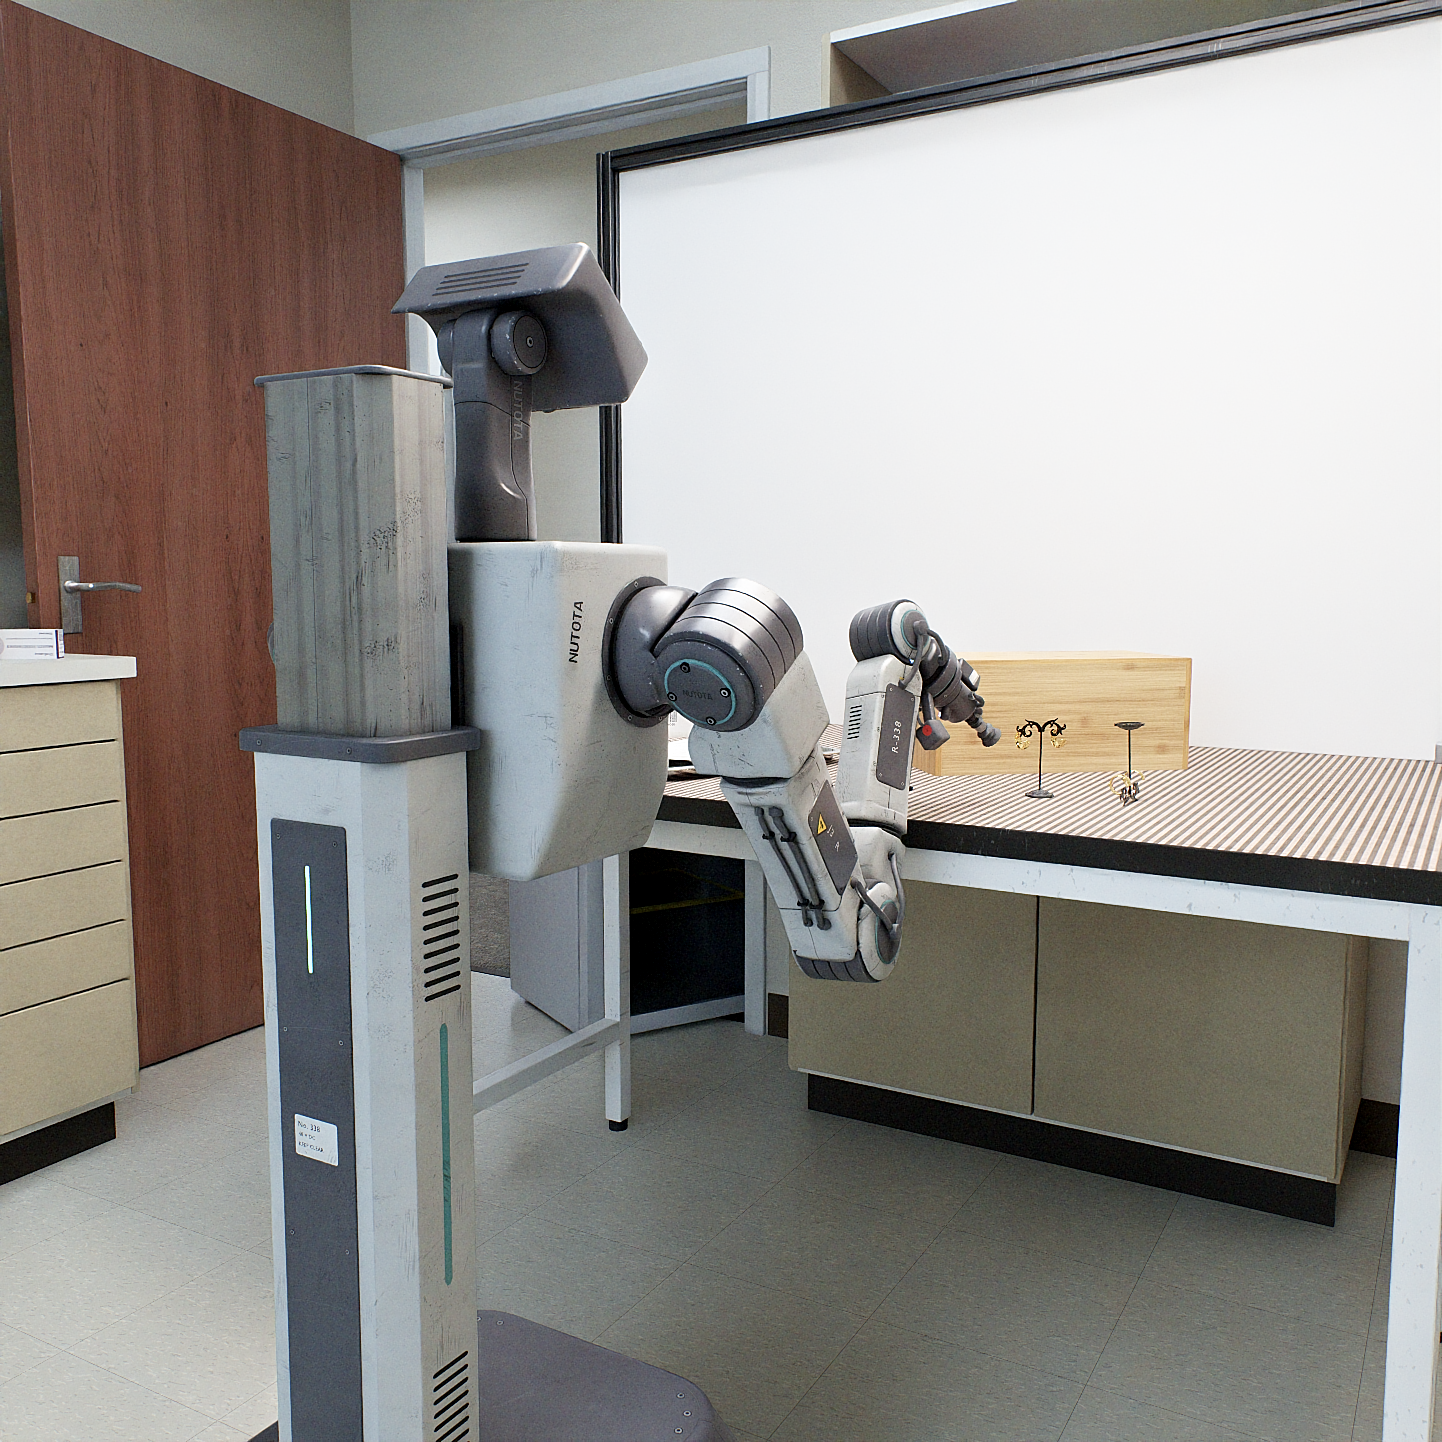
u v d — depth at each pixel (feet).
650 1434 3.978
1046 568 6.656
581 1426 4.015
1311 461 6.002
